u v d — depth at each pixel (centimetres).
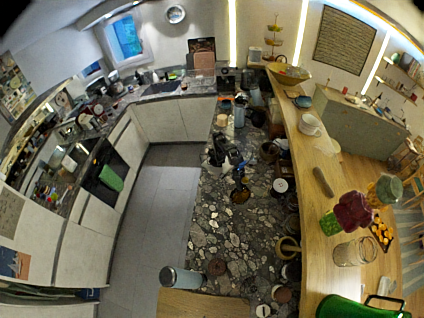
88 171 111.9
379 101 128.4
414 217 138.8
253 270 66.4
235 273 66.3
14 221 37.1
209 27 113.4
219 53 125.8
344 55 104.2
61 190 95.9
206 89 147.2
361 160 203.5
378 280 112.4
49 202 90.6
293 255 61.3
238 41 111.3
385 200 21.6
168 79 171.7
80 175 101.7
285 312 54.8
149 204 184.6
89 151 115.1
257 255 69.7
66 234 85.1
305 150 64.7
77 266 91.6
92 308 106.1
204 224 78.6
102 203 133.9
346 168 196.4
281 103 84.1
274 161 95.4
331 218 41.4
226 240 74.2
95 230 122.1
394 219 146.8
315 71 141.2
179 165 210.9
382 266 119.8
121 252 155.2
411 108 108.4
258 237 73.9
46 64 53.2
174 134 205.1
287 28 101.5
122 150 160.6
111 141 138.9
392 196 19.7
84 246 104.8
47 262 60.3
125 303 125.4
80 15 45.3
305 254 44.6
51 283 59.5
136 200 188.2
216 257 70.4
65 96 95.4
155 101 155.6
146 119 180.4
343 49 97.9
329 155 63.1
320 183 56.2
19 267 33.6
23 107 41.8
